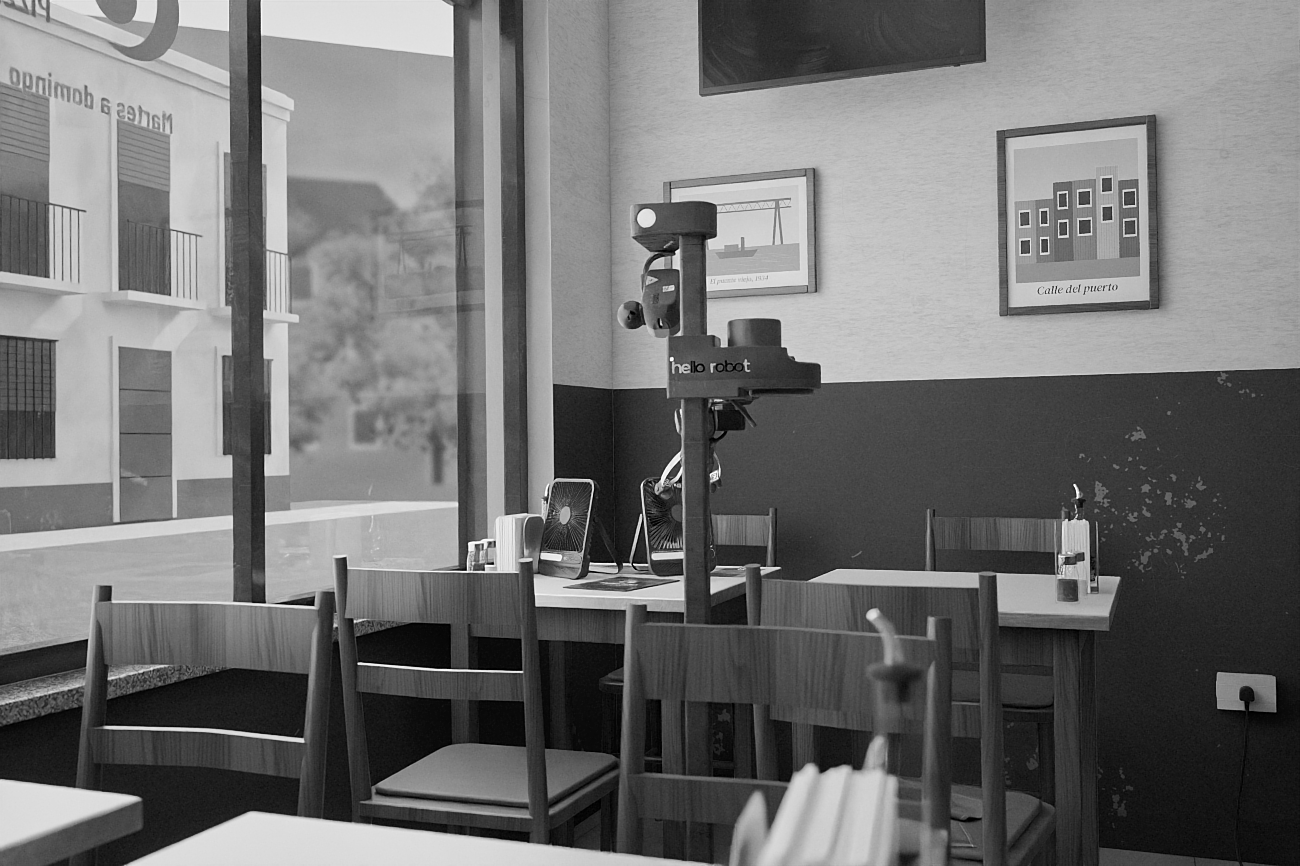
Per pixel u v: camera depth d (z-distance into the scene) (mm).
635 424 3623
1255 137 3020
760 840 561
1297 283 2984
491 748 2330
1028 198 3197
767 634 1304
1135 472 3115
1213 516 3048
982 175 3261
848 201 3394
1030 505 3209
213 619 1575
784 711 1769
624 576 2684
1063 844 2079
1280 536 2993
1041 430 3200
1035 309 3180
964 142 3279
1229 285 3039
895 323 3343
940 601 1650
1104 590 2331
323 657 1503
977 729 1653
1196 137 3069
